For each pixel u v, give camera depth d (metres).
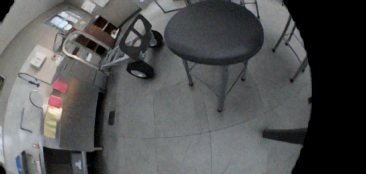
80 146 0.817
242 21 0.092
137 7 2.188
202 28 0.165
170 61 0.816
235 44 0.107
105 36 1.914
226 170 0.277
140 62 0.737
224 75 0.195
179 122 0.596
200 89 0.571
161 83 0.804
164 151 0.583
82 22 1.818
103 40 1.833
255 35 0.073
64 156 0.886
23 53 0.476
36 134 0.609
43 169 0.280
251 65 0.343
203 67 0.596
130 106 0.968
